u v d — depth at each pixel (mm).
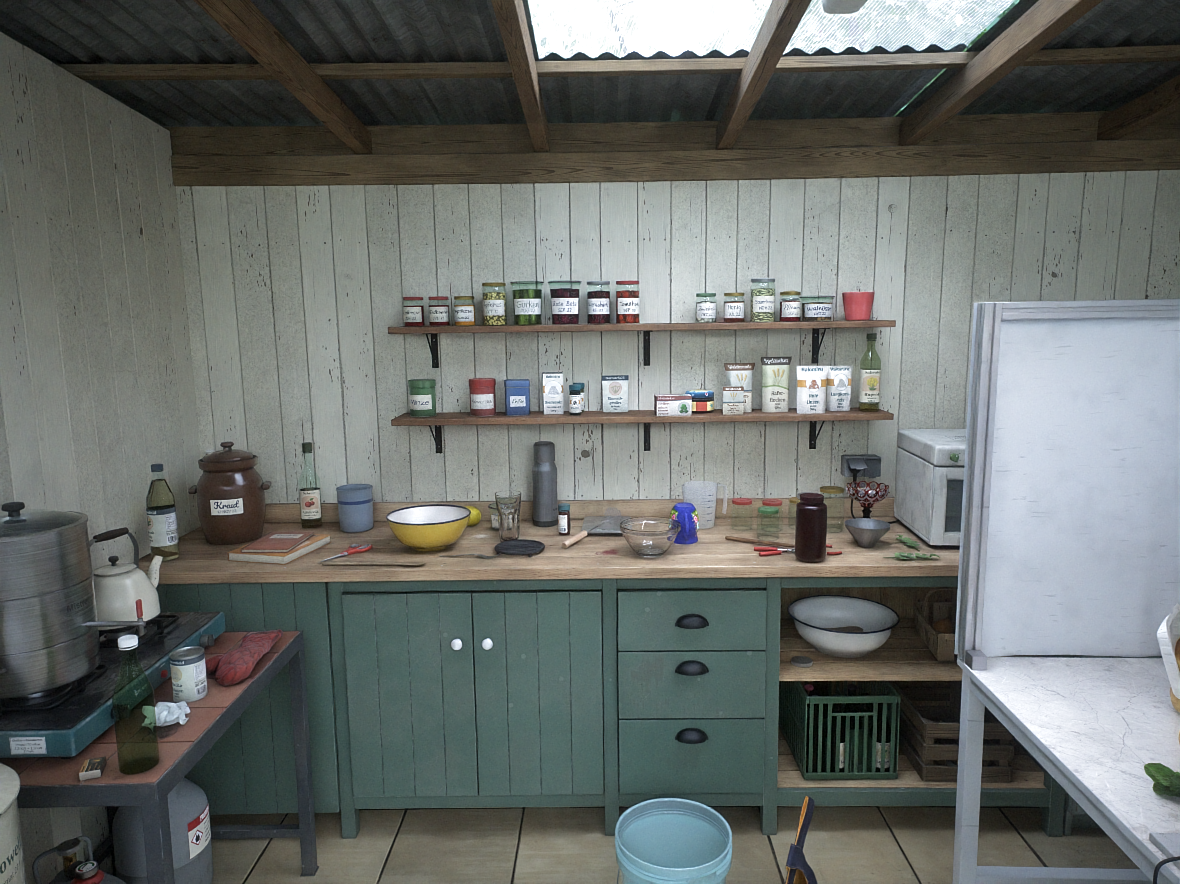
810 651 2807
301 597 2548
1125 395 2017
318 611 2555
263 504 2854
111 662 2039
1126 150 2867
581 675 2578
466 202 2925
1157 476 2039
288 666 2583
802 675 2627
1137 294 2955
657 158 2882
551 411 2936
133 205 2664
